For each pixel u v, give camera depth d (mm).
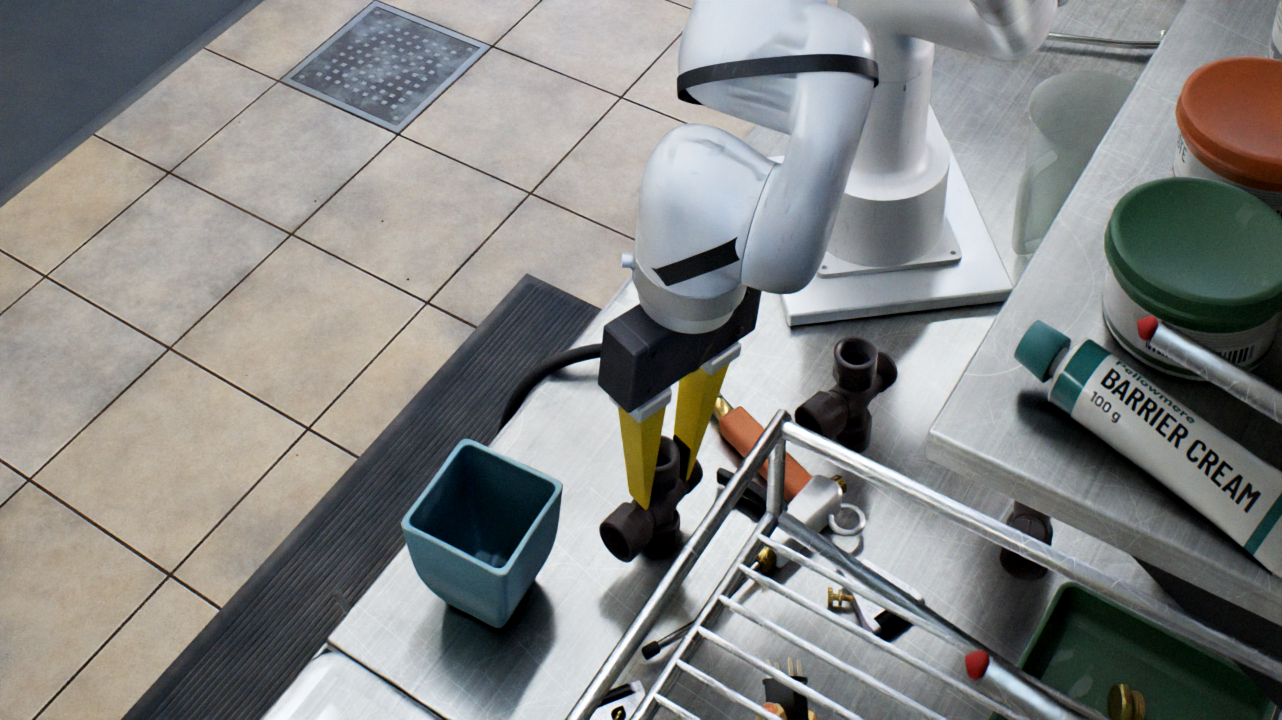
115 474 2519
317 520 2422
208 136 3133
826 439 719
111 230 2946
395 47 3313
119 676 2248
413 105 3165
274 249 2882
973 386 807
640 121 3083
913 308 1431
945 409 798
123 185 3040
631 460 1192
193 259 2875
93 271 2867
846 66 1045
